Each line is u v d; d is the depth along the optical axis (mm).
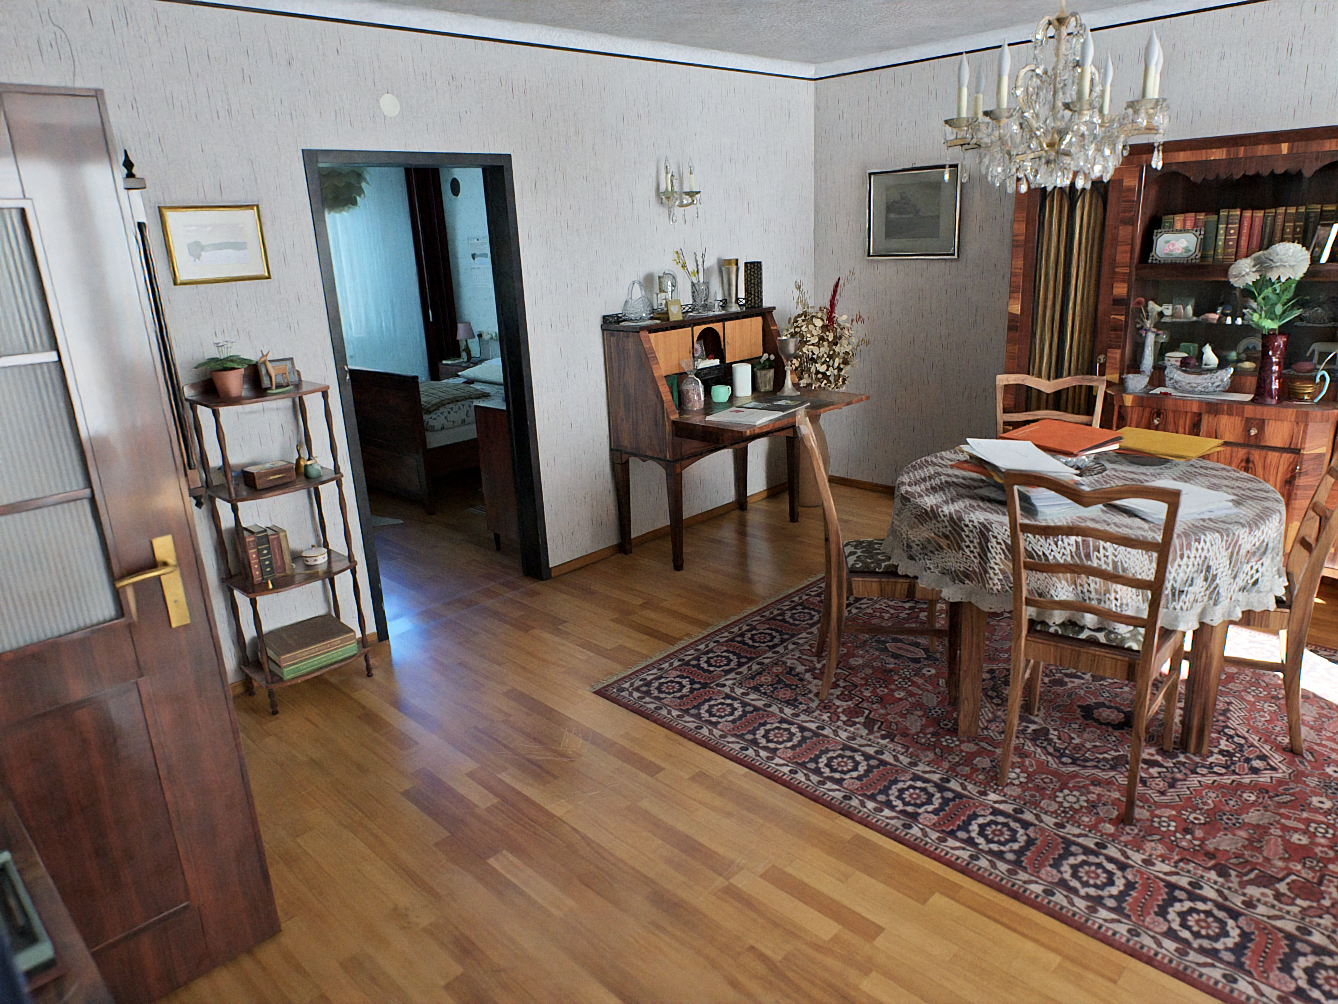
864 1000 2048
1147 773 2803
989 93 4738
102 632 1912
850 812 2688
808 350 5547
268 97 3292
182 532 1990
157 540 1952
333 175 5606
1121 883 2355
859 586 3176
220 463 3395
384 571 4849
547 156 4192
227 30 3160
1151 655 2452
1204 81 4061
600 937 2268
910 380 5473
